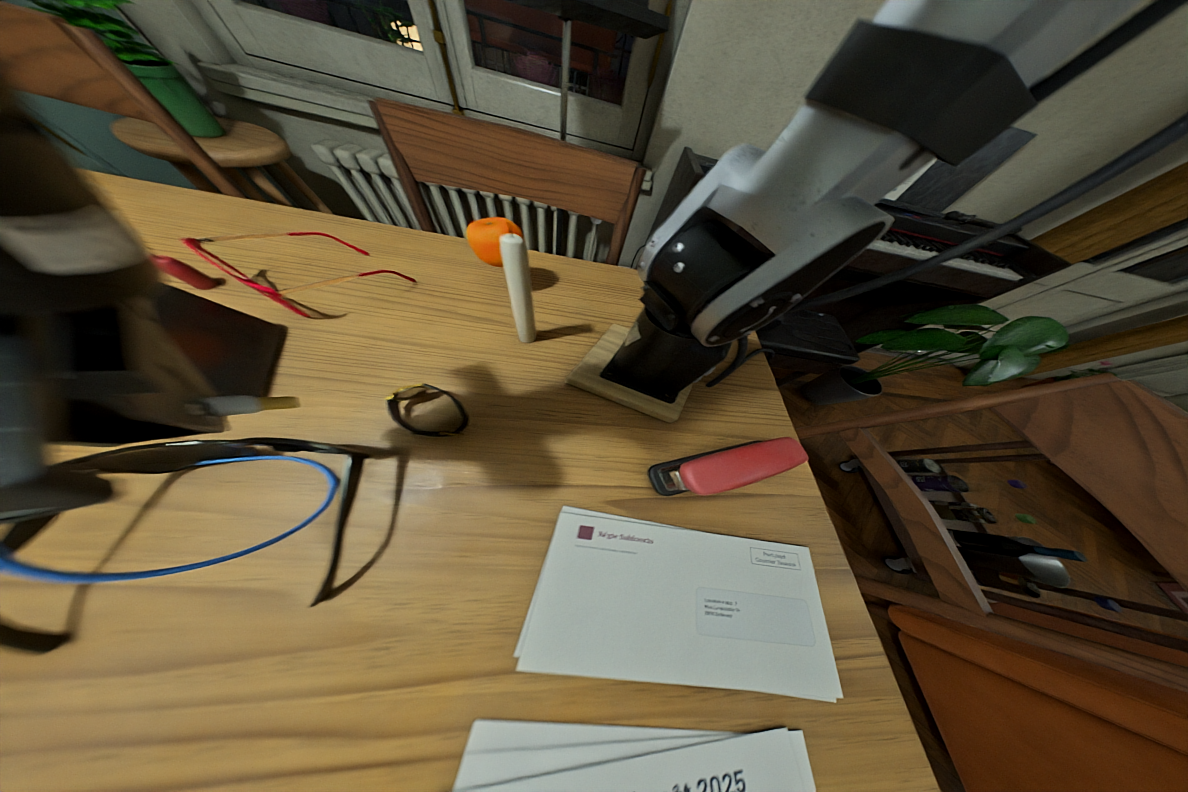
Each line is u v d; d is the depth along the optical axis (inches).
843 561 8.16
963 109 2.80
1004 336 28.85
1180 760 15.01
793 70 22.71
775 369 55.83
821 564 7.98
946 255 4.78
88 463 5.14
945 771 26.03
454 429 8.25
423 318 10.52
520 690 5.45
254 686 4.88
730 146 27.96
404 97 26.82
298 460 6.90
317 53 24.28
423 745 4.86
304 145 29.92
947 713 23.12
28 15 9.92
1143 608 25.99
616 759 5.15
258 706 4.77
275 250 11.13
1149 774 15.57
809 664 6.45
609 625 6.18
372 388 8.51
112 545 5.55
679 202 25.89
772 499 8.89
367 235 12.79
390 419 8.06
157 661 4.84
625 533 7.34
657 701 5.73
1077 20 2.35
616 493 8.06
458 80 25.30
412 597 5.94
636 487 8.27
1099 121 24.70
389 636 5.54
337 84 26.17
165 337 3.67
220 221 11.50
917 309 41.85
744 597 7.00
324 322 9.58
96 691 4.56
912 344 34.30
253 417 7.41
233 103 26.75
